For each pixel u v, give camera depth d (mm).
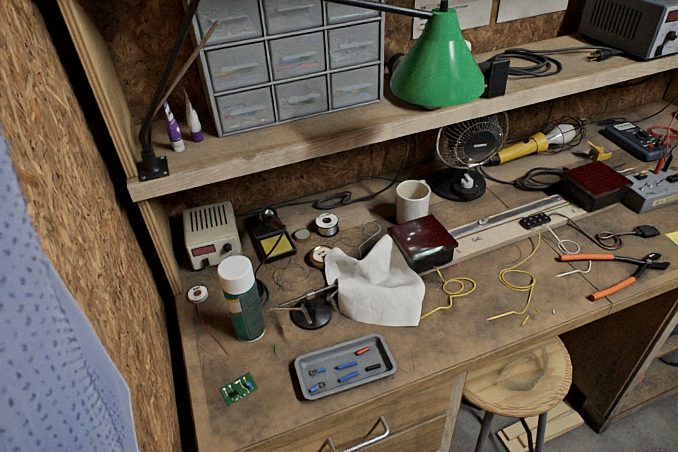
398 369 880
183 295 1045
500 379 1132
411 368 880
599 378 1542
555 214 1169
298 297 943
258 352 922
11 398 146
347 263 1039
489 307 981
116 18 901
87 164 716
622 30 1143
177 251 1157
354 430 914
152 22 927
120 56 941
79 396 187
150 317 877
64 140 624
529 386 1115
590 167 1230
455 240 1115
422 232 1118
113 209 815
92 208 672
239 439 791
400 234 1091
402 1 1088
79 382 190
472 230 1138
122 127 819
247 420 816
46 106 585
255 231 1174
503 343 913
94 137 824
